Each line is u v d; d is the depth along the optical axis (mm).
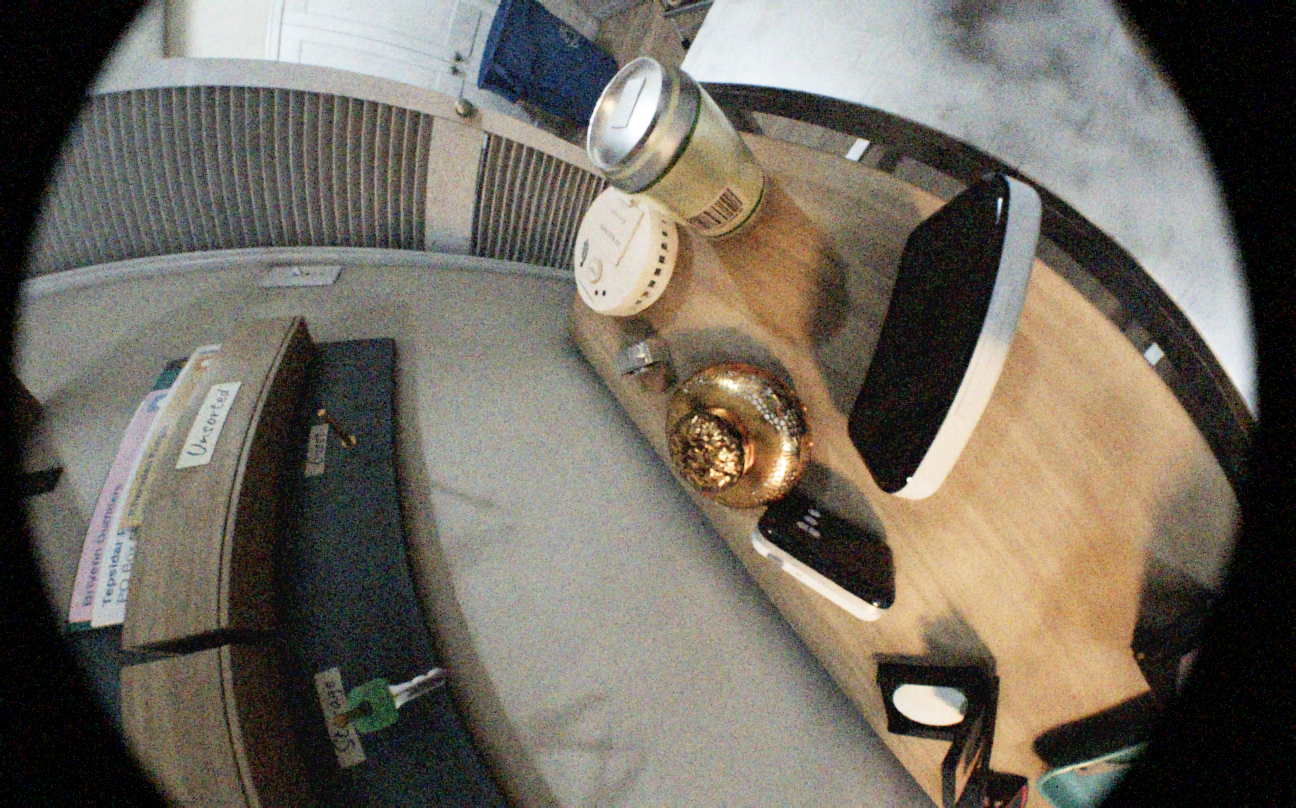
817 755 101
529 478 215
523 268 538
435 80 983
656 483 270
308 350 170
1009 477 71
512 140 409
